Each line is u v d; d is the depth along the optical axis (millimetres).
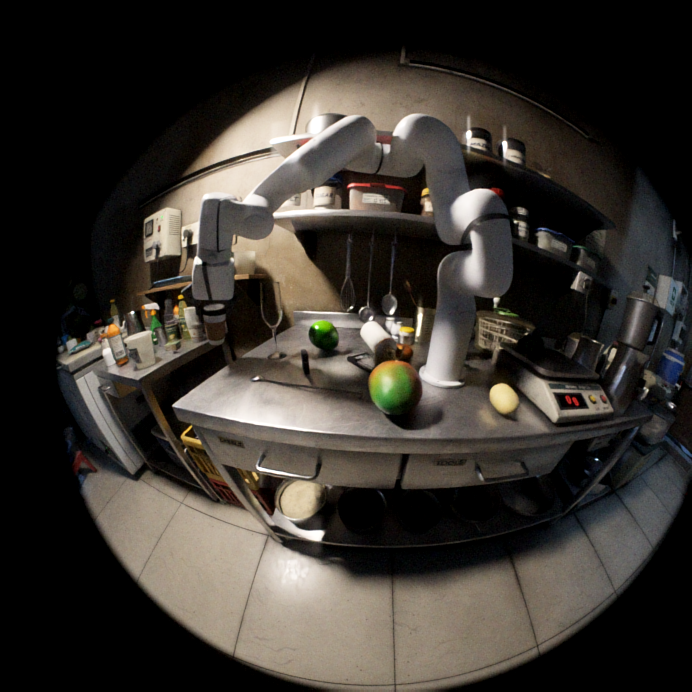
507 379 519
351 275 807
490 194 223
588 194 541
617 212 540
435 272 804
